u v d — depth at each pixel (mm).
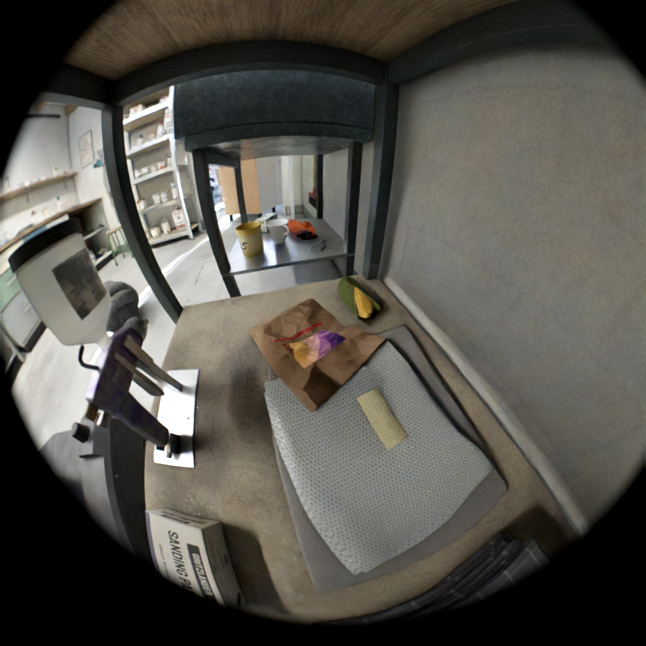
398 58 171
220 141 266
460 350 291
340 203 821
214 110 214
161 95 520
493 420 164
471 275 259
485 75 102
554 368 106
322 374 231
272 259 558
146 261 229
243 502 68
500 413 176
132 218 177
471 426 159
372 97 324
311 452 134
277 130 309
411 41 119
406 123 303
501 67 73
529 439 101
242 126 269
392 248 488
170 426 116
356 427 168
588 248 72
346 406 193
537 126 84
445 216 292
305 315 378
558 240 109
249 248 545
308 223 845
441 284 334
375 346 277
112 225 906
